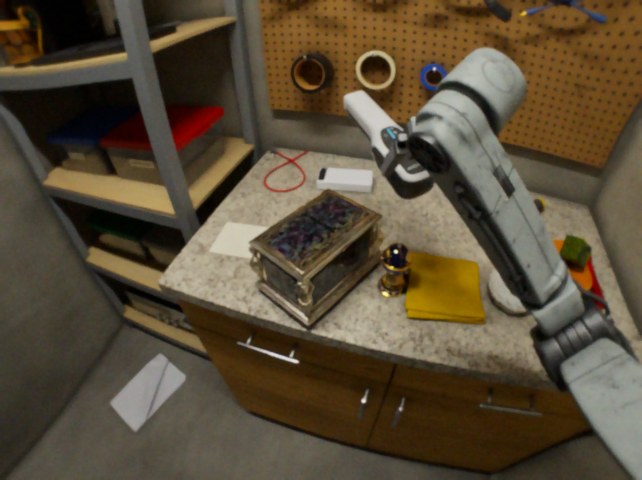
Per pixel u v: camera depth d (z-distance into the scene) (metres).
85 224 1.302
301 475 1.099
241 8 0.792
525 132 0.750
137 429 1.200
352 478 1.081
